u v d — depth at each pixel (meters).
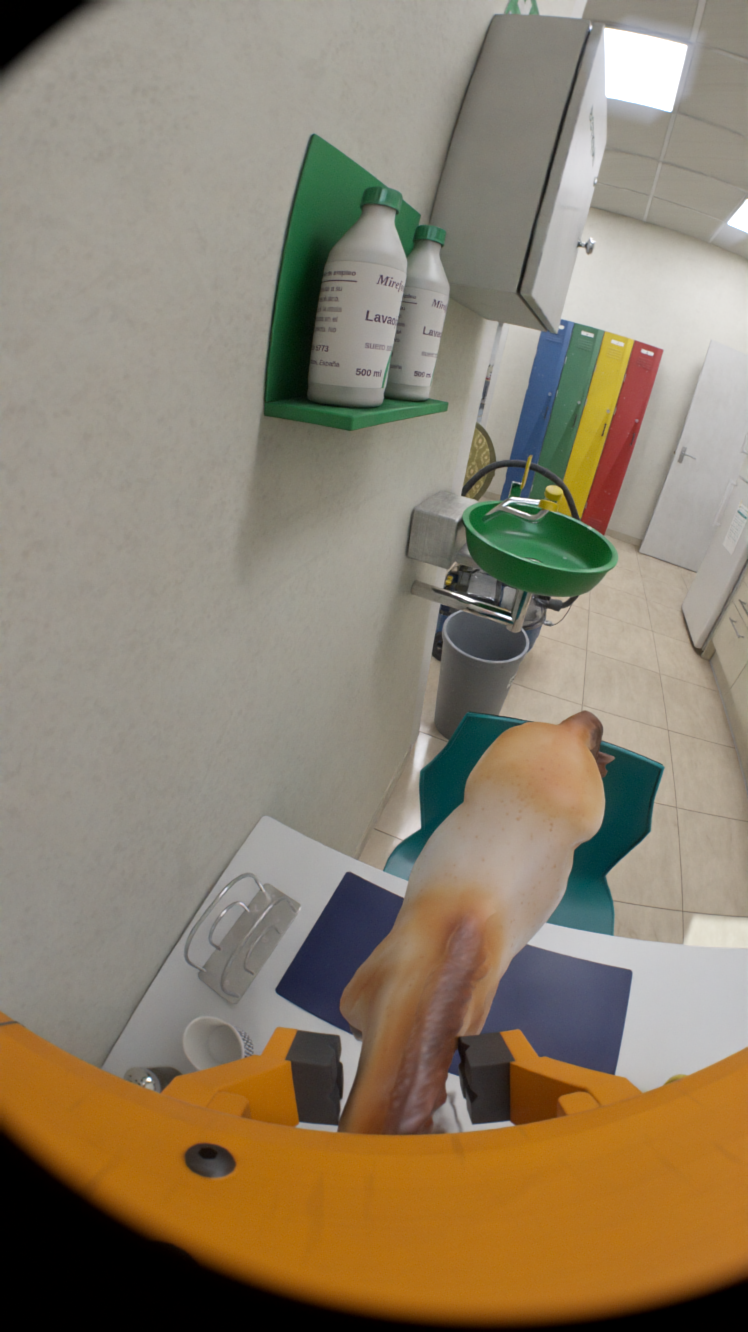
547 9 0.245
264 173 0.161
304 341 0.294
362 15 0.102
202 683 0.310
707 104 0.887
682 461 3.335
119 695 0.215
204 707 0.318
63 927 0.141
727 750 1.779
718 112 0.913
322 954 0.332
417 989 0.070
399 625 0.877
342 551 0.520
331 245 0.261
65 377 0.119
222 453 0.262
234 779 0.387
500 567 0.673
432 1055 0.051
